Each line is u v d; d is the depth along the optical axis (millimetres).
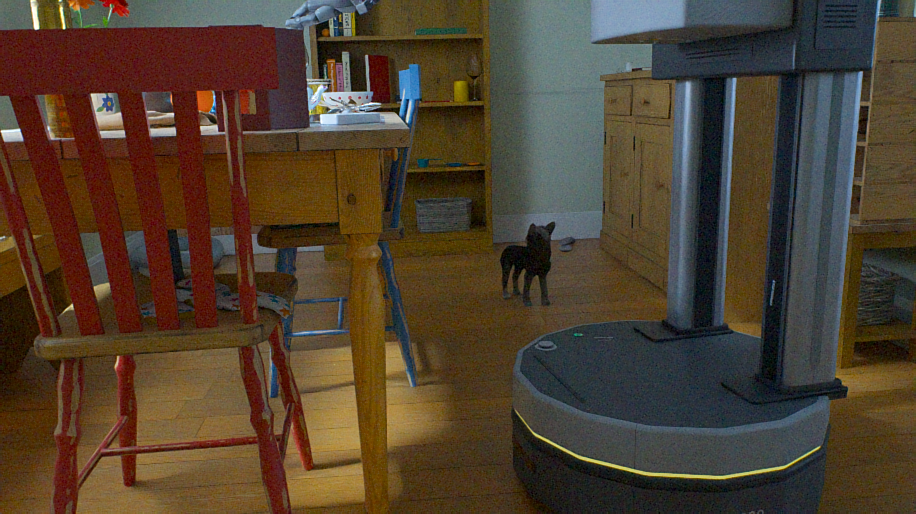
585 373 1444
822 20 1145
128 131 1012
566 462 1301
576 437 1275
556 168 3988
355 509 1447
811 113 1201
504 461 1621
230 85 1008
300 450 1582
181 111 1012
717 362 1483
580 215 4046
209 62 995
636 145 3243
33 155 1011
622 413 1260
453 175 3905
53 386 2126
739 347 1565
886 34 1897
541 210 4030
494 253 3752
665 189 2930
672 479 1211
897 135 1960
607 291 2979
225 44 995
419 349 2355
